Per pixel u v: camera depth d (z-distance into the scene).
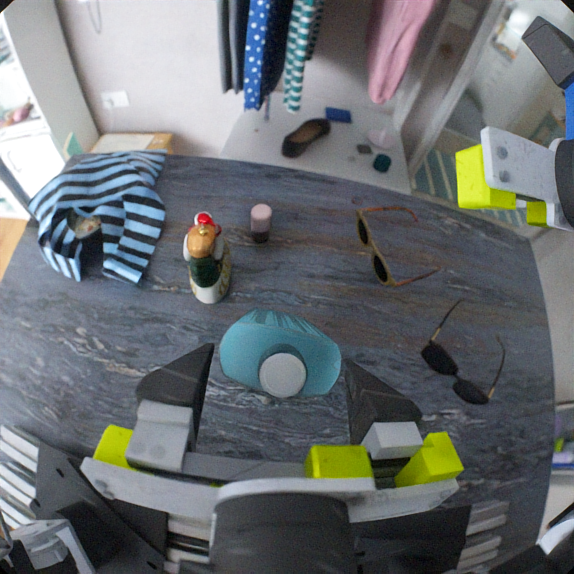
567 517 0.064
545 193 0.099
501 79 2.097
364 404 0.134
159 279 0.416
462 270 0.483
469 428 0.367
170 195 0.481
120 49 0.724
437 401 0.383
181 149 1.243
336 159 0.775
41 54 0.534
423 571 0.191
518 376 0.409
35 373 0.329
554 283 1.089
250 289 0.425
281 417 0.358
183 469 0.091
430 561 0.218
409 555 0.240
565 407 0.692
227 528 0.072
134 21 0.621
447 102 0.803
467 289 0.468
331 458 0.094
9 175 0.313
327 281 0.443
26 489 0.222
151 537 0.234
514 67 1.751
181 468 0.090
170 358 0.372
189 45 0.747
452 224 0.527
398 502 0.094
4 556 0.062
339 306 0.429
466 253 0.501
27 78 0.536
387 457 0.112
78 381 0.339
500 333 0.440
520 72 1.683
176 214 0.466
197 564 0.061
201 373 0.131
